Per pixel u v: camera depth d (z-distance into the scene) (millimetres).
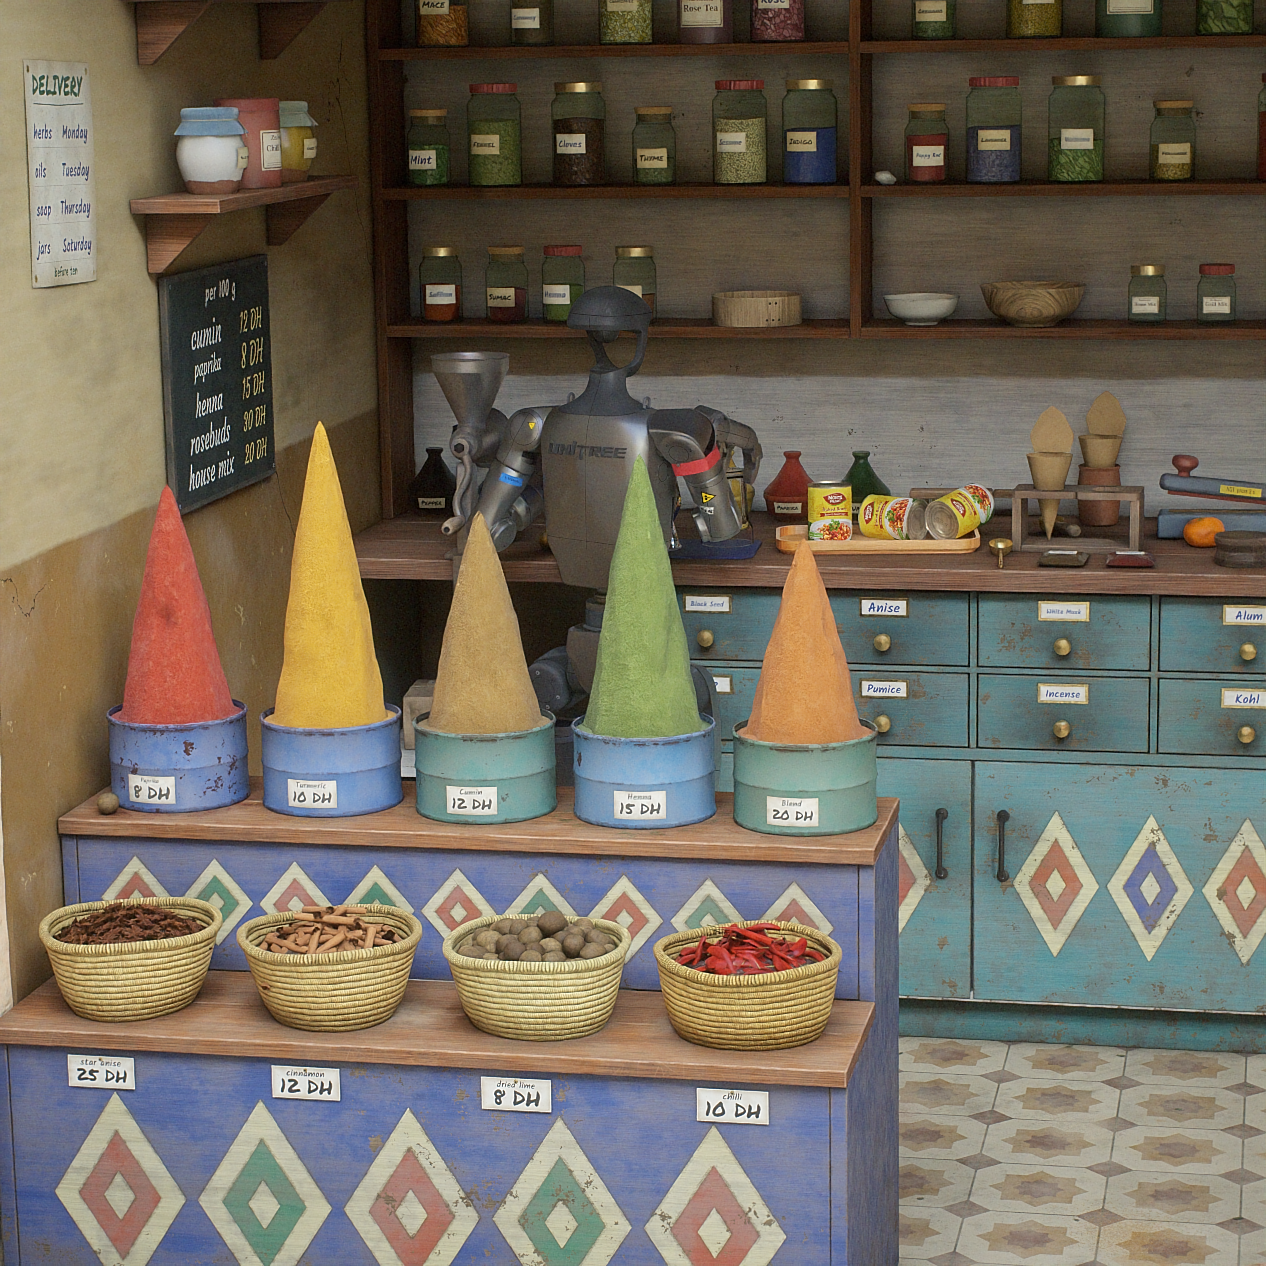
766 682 4133
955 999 5338
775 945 3941
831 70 5620
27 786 4168
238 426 4933
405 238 5823
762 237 5704
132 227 4501
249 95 4997
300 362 5289
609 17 5550
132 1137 4045
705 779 4190
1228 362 5577
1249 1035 5284
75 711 4329
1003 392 5669
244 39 4966
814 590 4115
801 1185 3871
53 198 4205
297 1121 3994
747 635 5284
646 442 4959
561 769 5214
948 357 5677
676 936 4020
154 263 4554
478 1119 3942
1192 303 5570
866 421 5730
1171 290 5573
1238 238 5531
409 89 5784
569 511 5038
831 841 4078
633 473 4152
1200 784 5178
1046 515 5325
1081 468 5556
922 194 5466
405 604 5873
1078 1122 4975
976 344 5662
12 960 4141
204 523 4833
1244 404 5585
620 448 4962
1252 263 5535
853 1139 3899
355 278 5593
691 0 5512
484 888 4169
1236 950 5218
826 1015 3931
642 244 5751
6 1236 4110
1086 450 5546
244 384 4957
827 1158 3857
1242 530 5201
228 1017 4067
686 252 5738
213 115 4557
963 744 5245
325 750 4226
